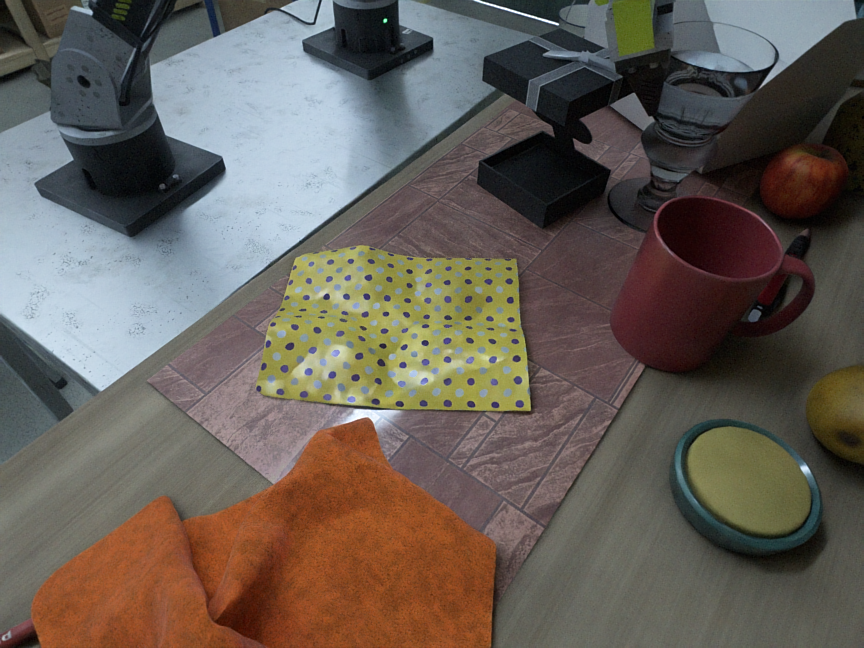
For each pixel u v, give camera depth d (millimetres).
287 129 722
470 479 359
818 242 514
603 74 450
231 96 774
